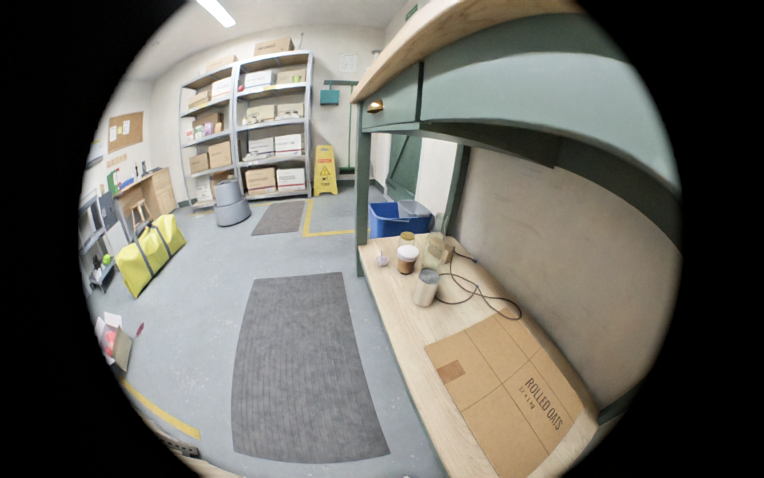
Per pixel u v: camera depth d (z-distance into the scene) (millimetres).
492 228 769
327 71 1697
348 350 621
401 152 1717
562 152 342
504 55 81
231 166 1578
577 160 298
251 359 494
